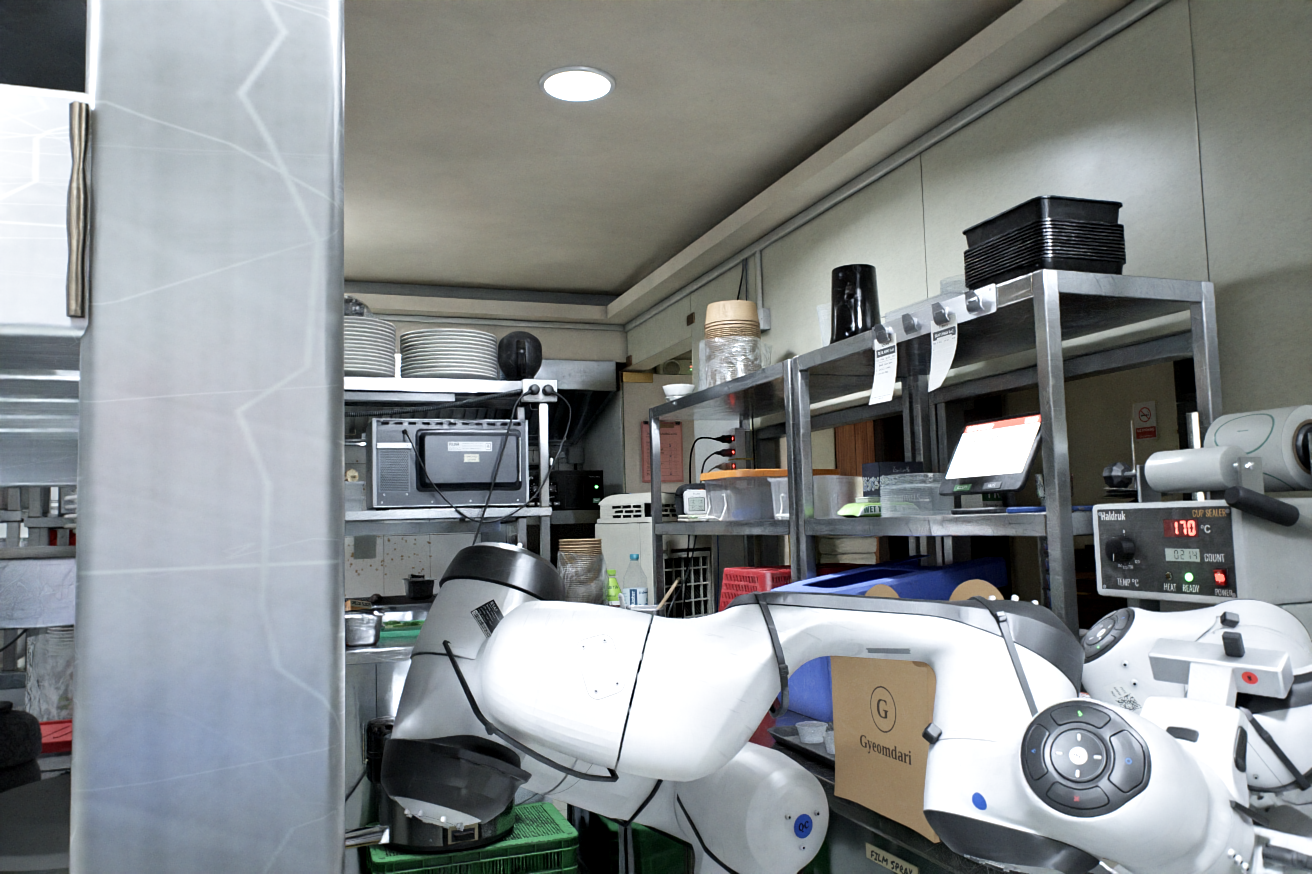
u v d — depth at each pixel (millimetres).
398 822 2814
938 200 2608
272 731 157
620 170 3270
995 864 676
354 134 2915
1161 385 5330
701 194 3531
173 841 151
